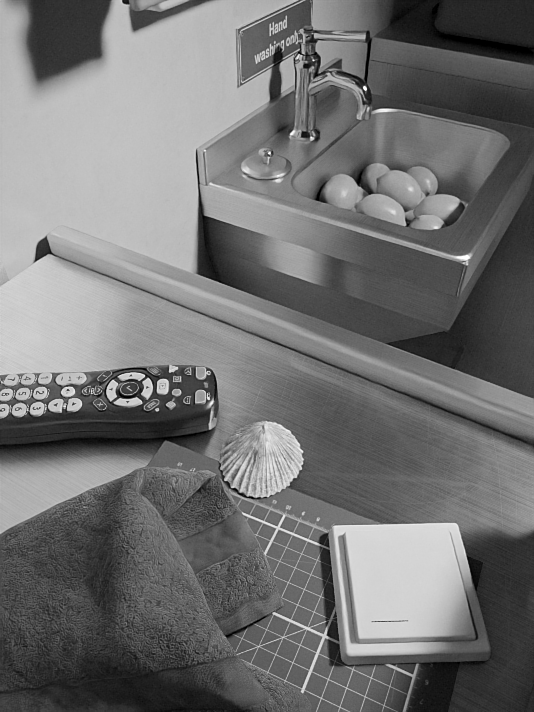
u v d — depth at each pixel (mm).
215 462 417
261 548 358
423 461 420
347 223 726
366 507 394
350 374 481
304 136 888
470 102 1075
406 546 356
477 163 956
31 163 560
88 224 653
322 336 481
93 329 521
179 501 347
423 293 726
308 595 349
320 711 306
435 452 425
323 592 351
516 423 427
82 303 546
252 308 506
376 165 984
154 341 510
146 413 418
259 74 830
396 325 789
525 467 416
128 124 651
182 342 509
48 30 524
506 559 367
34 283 568
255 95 847
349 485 406
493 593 352
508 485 405
